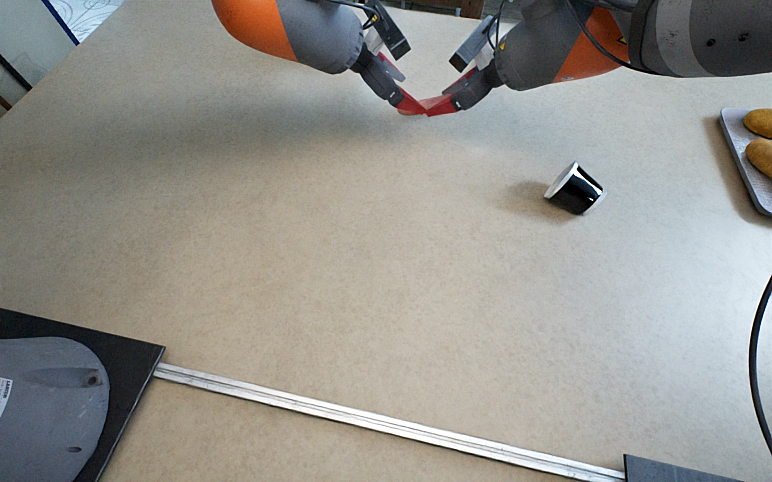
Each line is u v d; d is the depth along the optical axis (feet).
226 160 2.460
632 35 1.221
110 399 1.641
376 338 1.882
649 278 2.076
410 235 2.192
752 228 2.256
